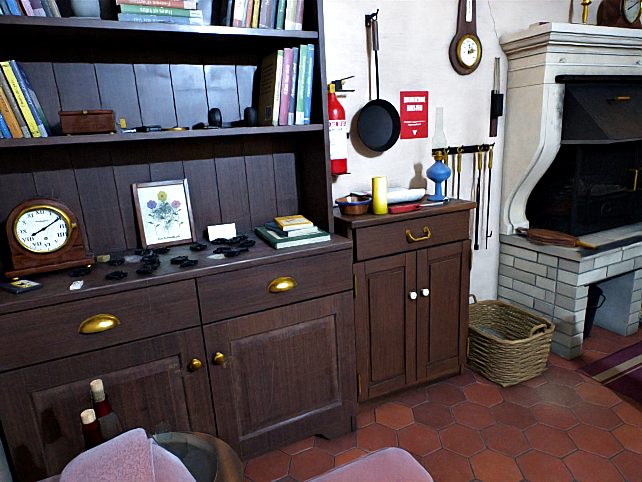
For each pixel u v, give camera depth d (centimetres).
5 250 132.0
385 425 168.9
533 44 192.4
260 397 142.2
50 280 119.5
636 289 221.0
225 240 151.4
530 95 201.5
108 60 134.8
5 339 105.9
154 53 140.1
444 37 190.4
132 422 124.6
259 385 141.1
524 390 185.9
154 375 124.6
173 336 124.6
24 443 112.7
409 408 178.3
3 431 117.1
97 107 136.2
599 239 209.4
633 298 221.6
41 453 115.1
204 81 148.7
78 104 133.7
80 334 113.3
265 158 164.2
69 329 111.8
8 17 104.1
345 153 168.4
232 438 140.6
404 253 166.9
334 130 163.7
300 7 140.5
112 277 116.6
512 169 217.4
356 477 70.1
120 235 147.0
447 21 189.4
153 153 146.3
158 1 121.1
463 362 195.2
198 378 130.8
